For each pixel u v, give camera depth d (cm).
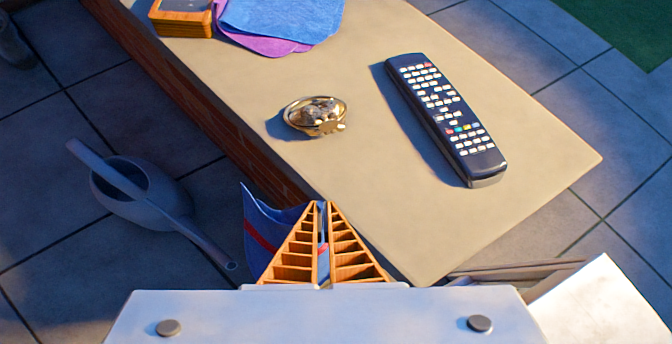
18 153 90.7
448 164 38.1
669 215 102.8
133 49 86.1
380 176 36.9
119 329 9.2
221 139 80.6
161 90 100.7
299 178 36.9
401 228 35.3
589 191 102.6
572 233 97.6
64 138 93.3
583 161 39.9
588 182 103.6
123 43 93.2
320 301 10.3
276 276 14.7
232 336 9.1
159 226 80.9
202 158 95.0
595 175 104.6
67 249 84.0
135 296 10.3
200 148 95.9
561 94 113.7
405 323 9.5
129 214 72.8
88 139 93.8
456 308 10.0
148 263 84.9
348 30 42.9
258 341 9.0
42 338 76.7
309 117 35.0
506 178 38.2
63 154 91.8
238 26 39.3
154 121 97.3
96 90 98.9
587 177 104.1
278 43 40.2
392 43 42.9
